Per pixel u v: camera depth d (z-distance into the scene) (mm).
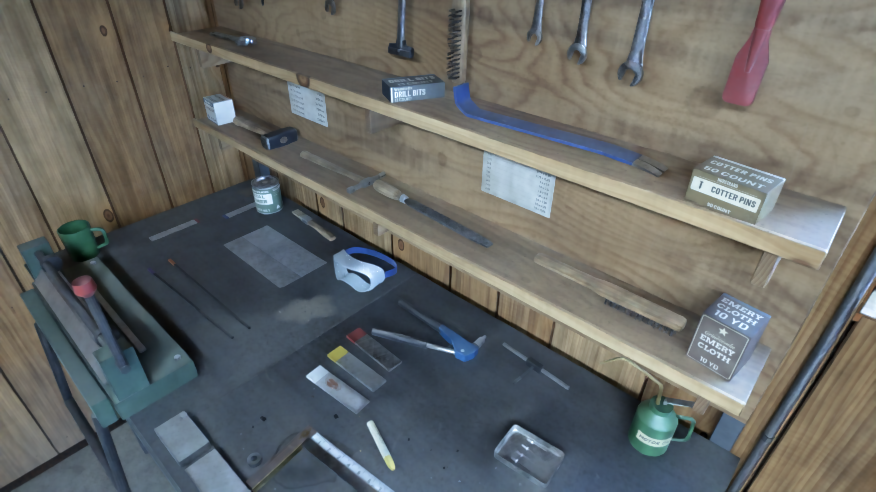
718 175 623
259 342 1187
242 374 1107
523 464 934
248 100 1624
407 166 1226
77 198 1638
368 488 891
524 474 909
